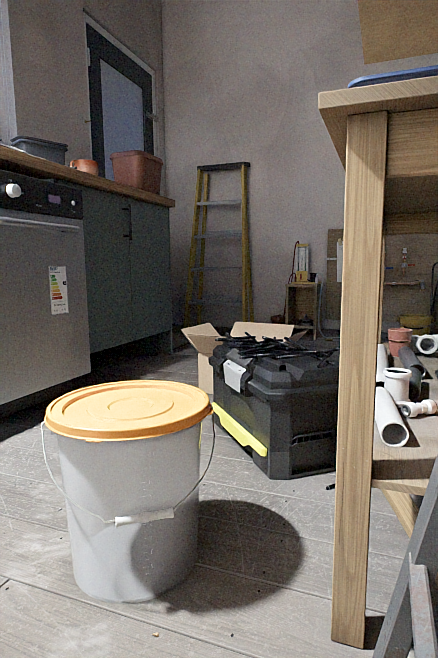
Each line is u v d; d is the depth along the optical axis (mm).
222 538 834
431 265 2988
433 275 2812
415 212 1432
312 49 3080
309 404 1052
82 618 647
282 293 3403
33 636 615
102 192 1903
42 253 1434
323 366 1100
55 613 656
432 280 2815
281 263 3372
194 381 1983
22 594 695
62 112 2449
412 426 738
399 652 414
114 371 2184
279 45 3154
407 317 2835
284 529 862
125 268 2098
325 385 1063
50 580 726
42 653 588
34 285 1407
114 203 1990
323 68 3072
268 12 3149
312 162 3187
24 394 1388
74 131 2549
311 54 3087
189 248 3628
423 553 384
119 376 2083
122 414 691
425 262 2998
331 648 593
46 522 891
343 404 552
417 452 635
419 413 784
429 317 2806
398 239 3038
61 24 2412
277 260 3380
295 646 597
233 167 3291
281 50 3154
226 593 694
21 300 1360
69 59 2483
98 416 682
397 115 496
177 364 2334
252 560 771
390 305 3117
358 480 559
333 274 3227
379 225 508
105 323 1966
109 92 2898
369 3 321
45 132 2336
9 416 1531
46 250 1450
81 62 2579
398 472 574
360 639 589
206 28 3323
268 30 3167
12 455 1210
